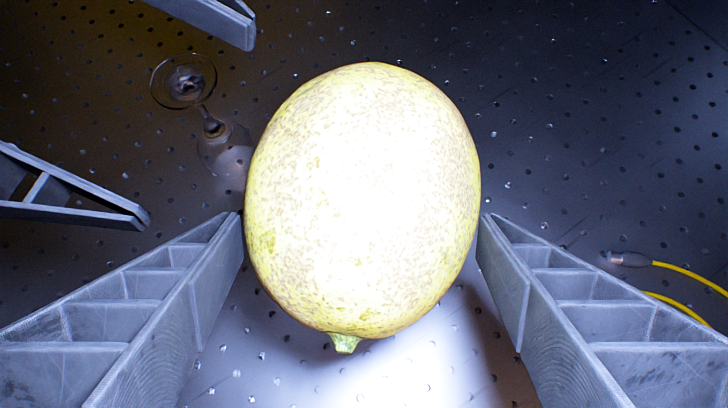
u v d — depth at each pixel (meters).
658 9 0.531
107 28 0.547
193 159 0.483
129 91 0.515
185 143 0.490
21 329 0.090
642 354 0.084
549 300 0.099
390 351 0.411
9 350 0.083
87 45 0.539
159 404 0.092
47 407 0.087
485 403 0.394
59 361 0.084
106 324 0.098
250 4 0.552
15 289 0.441
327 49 0.526
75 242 0.456
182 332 0.104
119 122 0.502
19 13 0.559
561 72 0.506
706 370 0.086
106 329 0.099
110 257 0.449
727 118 0.480
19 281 0.444
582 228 0.444
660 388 0.087
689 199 0.451
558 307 0.096
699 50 0.510
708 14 0.503
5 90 0.521
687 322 0.092
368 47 0.525
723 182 0.456
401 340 0.414
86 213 0.131
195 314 0.110
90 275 0.444
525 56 0.514
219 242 0.129
